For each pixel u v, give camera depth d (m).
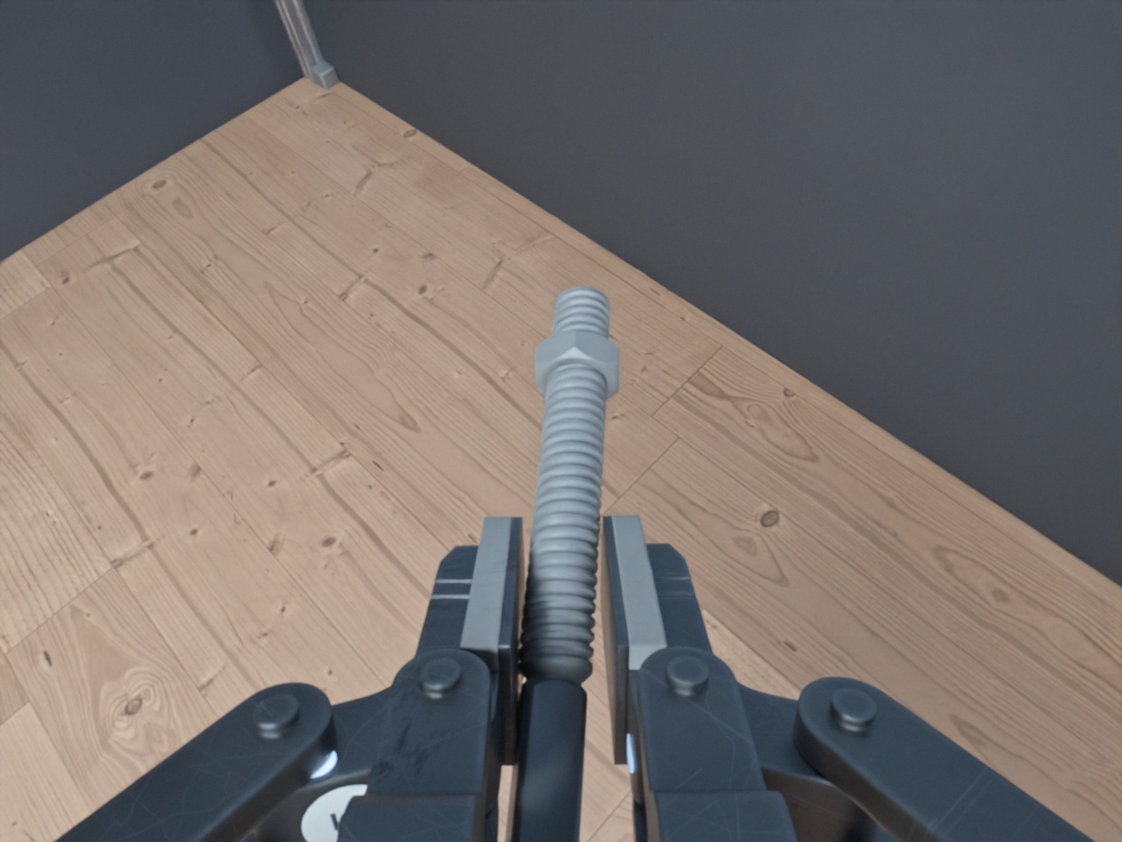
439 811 0.063
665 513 0.439
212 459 0.481
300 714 0.081
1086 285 0.297
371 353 0.519
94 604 0.432
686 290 0.514
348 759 0.081
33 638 0.423
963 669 0.379
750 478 0.447
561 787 0.096
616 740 0.099
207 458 0.481
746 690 0.090
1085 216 0.279
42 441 0.498
